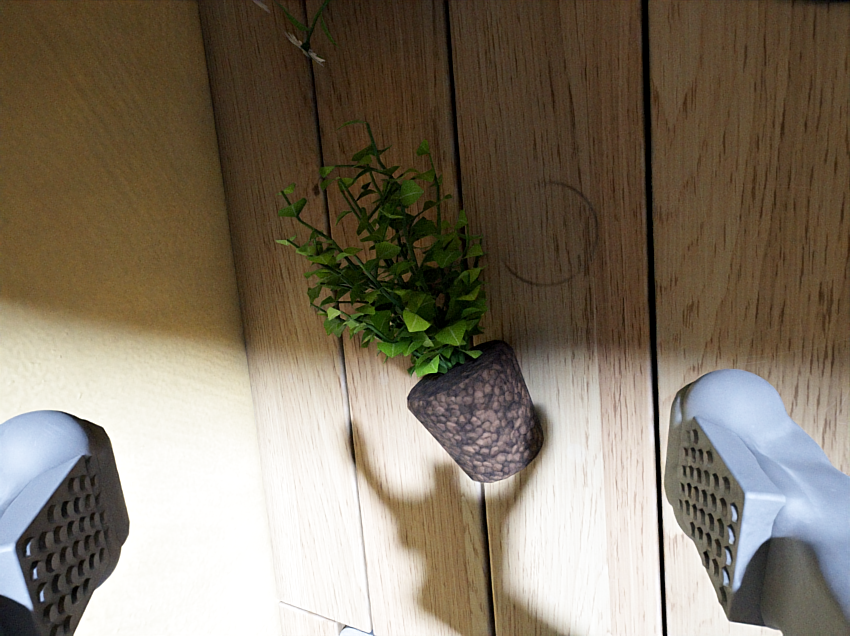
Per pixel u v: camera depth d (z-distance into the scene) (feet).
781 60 0.793
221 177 1.464
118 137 1.207
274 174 1.348
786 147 0.805
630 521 1.016
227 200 1.452
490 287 1.089
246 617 1.519
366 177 1.205
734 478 0.260
